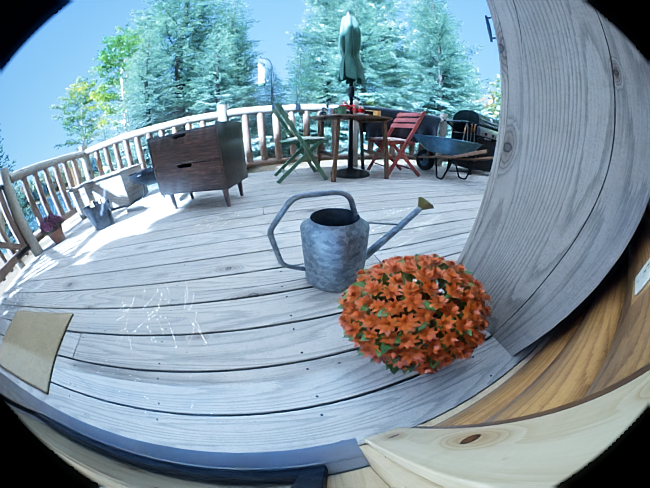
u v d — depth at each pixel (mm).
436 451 71
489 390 296
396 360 266
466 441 66
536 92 202
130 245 921
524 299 359
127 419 161
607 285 203
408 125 1864
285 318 570
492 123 2039
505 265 419
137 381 288
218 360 418
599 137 125
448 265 344
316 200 1457
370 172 2314
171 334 470
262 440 224
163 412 244
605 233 164
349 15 1005
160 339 442
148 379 307
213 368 392
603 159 136
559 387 81
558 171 242
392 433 210
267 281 718
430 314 264
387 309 297
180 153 1094
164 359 383
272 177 2152
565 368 106
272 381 380
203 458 138
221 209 1354
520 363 339
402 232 1030
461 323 249
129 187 1547
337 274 615
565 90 138
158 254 851
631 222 105
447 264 349
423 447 92
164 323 501
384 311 298
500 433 50
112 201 1470
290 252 884
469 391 306
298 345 484
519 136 300
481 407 192
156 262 792
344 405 323
